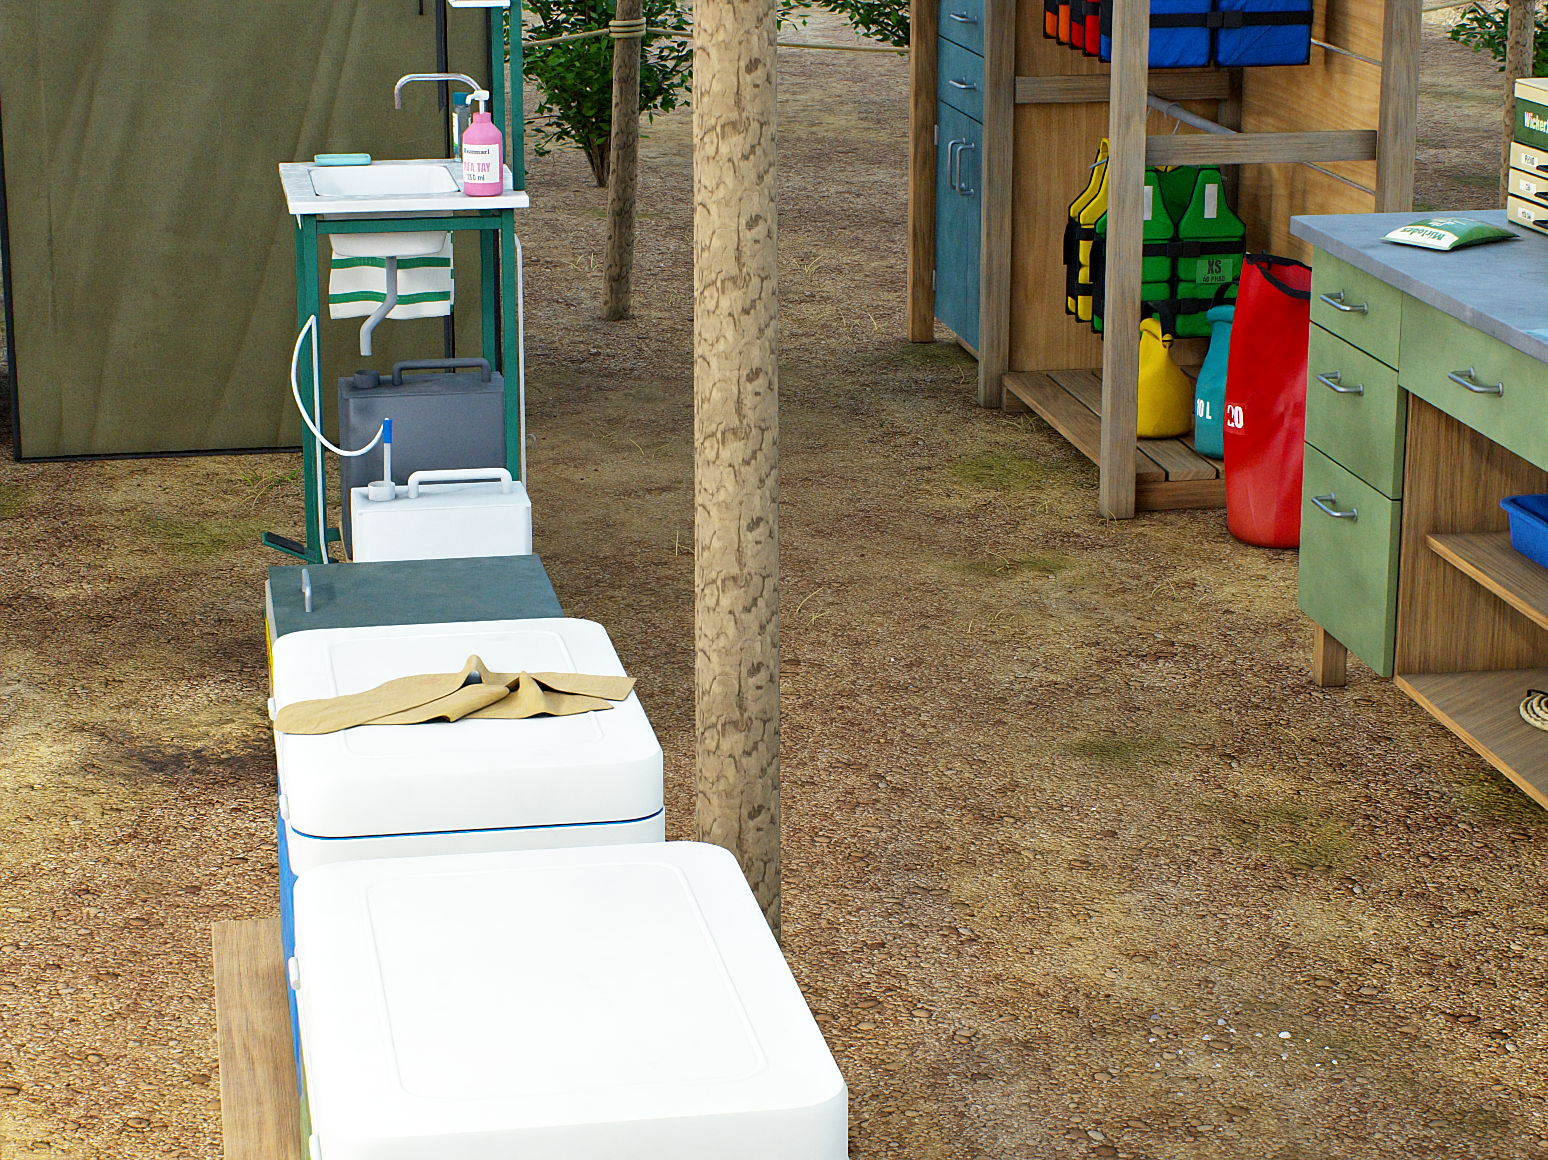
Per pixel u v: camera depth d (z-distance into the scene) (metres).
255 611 6.560
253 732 5.833
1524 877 5.146
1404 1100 4.360
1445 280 5.324
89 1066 4.466
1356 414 5.735
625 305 9.373
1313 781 5.579
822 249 10.463
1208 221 7.748
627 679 3.558
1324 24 7.591
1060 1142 4.238
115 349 7.722
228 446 7.828
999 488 7.510
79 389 7.733
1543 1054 4.501
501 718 3.436
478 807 3.290
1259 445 7.006
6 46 7.501
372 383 6.405
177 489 7.505
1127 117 7.011
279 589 5.745
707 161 3.953
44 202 7.609
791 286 9.863
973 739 5.794
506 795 3.291
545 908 2.862
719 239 3.968
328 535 6.694
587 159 12.283
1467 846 5.278
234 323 7.751
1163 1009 4.650
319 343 6.166
